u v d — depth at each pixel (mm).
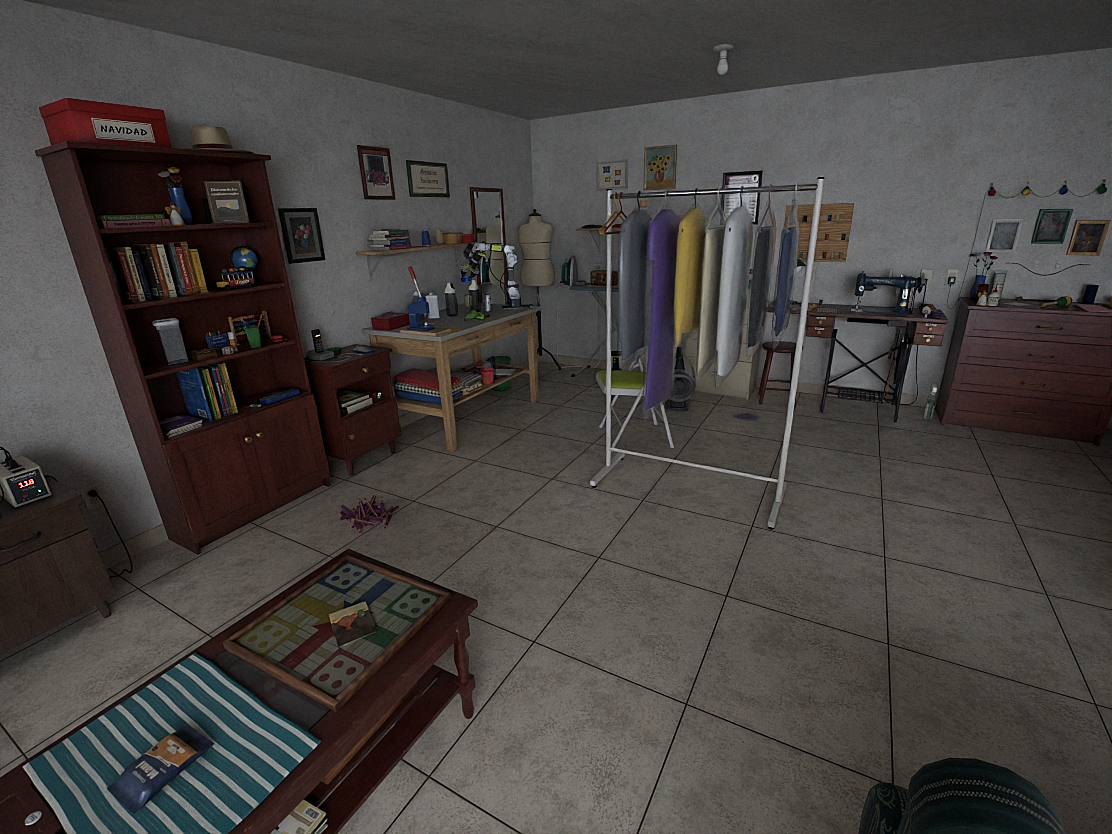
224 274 2447
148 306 2167
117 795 974
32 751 1536
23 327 2031
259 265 2739
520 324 3988
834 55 3043
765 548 2387
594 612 2041
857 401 4152
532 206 5072
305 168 2980
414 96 3594
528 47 2754
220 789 992
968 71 3259
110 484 2373
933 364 3876
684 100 4130
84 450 2267
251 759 1050
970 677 1682
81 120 1873
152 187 2328
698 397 4371
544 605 2088
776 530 2518
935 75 3344
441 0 2115
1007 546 2323
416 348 3357
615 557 2367
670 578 2216
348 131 3186
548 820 1331
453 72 3167
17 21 1875
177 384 2546
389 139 3466
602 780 1424
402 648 1327
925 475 2972
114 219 2056
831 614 1980
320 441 2984
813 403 4143
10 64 1879
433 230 3953
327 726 1122
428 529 2635
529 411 4194
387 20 2300
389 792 1410
